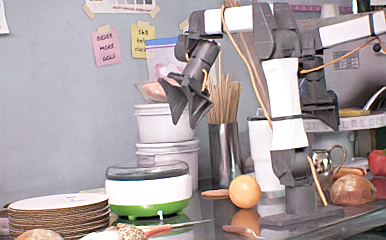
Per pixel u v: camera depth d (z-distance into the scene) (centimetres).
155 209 180.4
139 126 224.7
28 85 212.0
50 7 217.8
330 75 287.6
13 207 162.5
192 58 192.3
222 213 184.2
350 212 175.9
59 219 157.5
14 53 208.9
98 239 130.7
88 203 160.9
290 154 169.9
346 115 242.8
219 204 197.4
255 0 285.4
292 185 169.1
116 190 182.0
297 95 173.5
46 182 215.8
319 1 316.2
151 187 179.6
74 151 223.1
